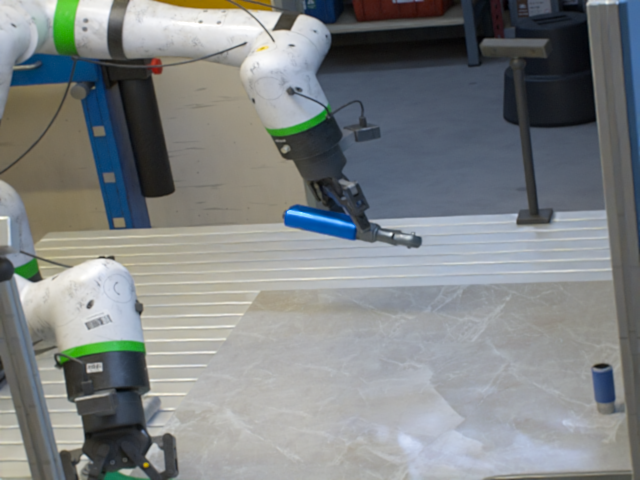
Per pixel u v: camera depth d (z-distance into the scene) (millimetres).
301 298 2968
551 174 5768
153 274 3186
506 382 2538
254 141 4397
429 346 2700
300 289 3011
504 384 2532
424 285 2960
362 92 7129
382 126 6592
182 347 2821
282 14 2701
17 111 4492
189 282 3116
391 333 2770
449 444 2366
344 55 7813
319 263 3130
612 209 1209
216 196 4484
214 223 4518
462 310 2828
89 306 2123
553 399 2464
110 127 4030
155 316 2973
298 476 2328
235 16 2698
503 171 5863
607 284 2862
